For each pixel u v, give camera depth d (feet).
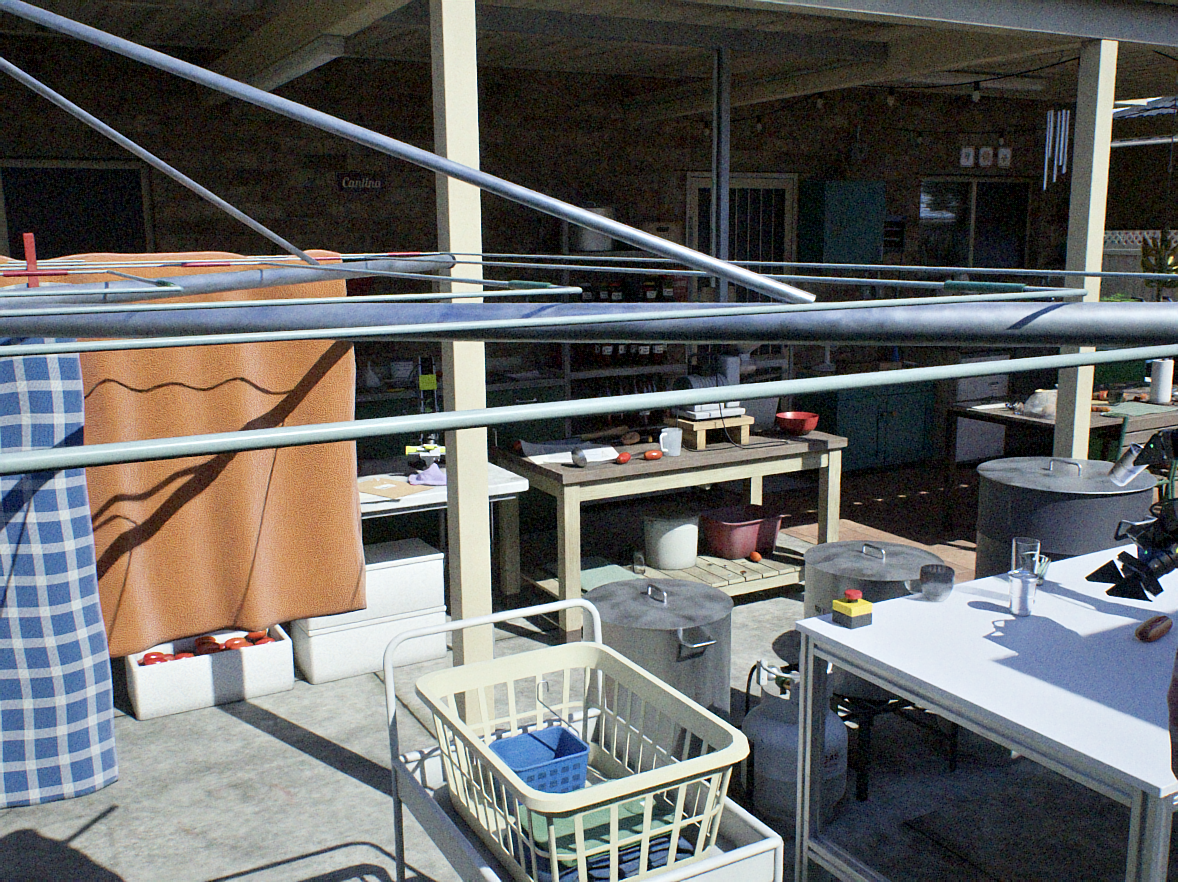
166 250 18.793
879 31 16.995
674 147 23.255
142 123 18.309
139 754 12.245
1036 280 29.034
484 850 6.683
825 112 25.011
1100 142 13.331
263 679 13.716
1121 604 9.162
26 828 10.738
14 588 4.501
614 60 20.265
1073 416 13.914
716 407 16.368
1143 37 13.382
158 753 12.263
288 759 12.088
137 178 18.693
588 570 16.635
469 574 10.049
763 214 24.673
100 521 5.784
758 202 24.557
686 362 22.840
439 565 14.685
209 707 13.444
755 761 10.511
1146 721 6.999
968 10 11.974
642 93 22.698
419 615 14.657
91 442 5.745
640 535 20.809
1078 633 8.522
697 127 23.458
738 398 0.818
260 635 14.260
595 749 7.685
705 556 17.509
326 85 19.635
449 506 10.097
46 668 4.576
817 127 24.964
